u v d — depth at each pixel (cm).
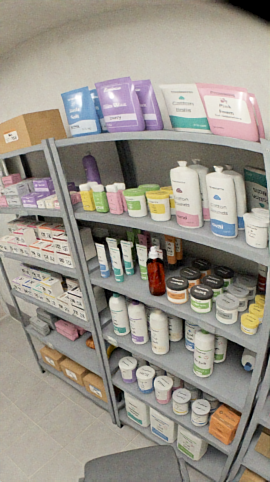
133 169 132.3
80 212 122.3
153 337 145.4
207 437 153.1
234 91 40.3
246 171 79.7
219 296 105.5
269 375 97.1
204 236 85.9
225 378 131.7
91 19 46.9
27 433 244.6
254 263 119.4
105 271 142.2
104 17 42.3
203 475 188.0
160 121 77.8
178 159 110.6
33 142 113.3
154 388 184.0
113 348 212.3
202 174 82.0
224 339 129.0
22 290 219.8
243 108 43.5
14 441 241.7
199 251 141.1
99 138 85.0
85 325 179.1
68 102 83.6
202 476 187.7
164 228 96.0
